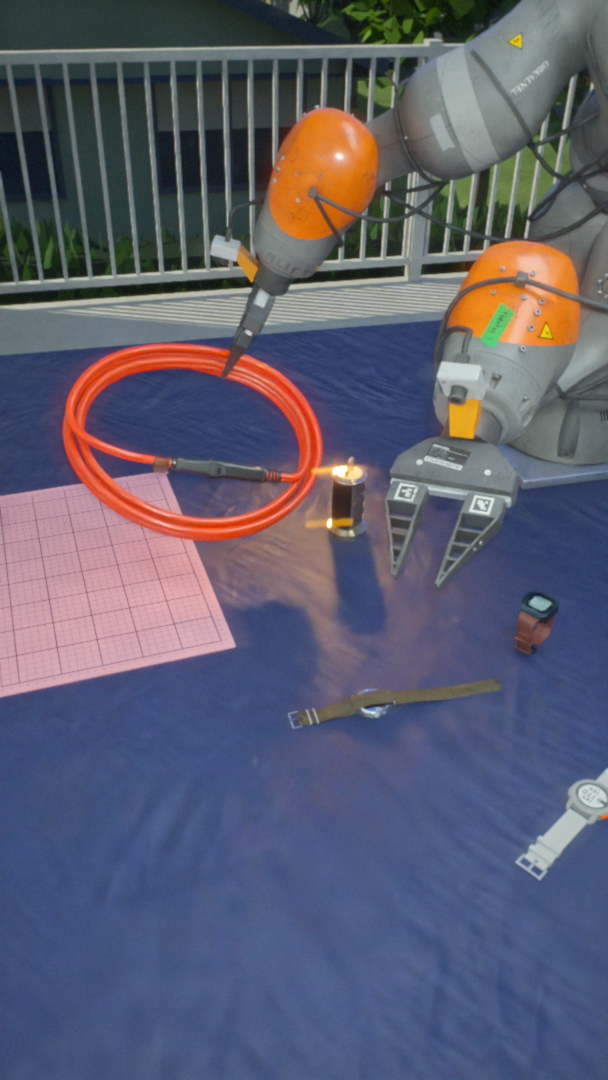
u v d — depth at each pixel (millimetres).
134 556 1276
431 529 1347
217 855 878
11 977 774
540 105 997
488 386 815
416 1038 737
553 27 961
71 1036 734
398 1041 735
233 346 1240
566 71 1006
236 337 1244
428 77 1003
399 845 890
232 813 919
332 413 1652
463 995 767
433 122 1004
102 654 1108
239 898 840
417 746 996
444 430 833
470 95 980
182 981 774
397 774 963
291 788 946
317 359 1850
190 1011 753
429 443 833
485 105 980
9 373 1774
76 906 831
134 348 1234
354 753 987
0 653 1107
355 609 1190
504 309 840
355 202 1097
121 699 1049
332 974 781
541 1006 760
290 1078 710
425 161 1058
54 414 1634
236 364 1279
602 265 919
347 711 1026
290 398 1285
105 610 1177
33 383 1739
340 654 1118
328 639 1140
